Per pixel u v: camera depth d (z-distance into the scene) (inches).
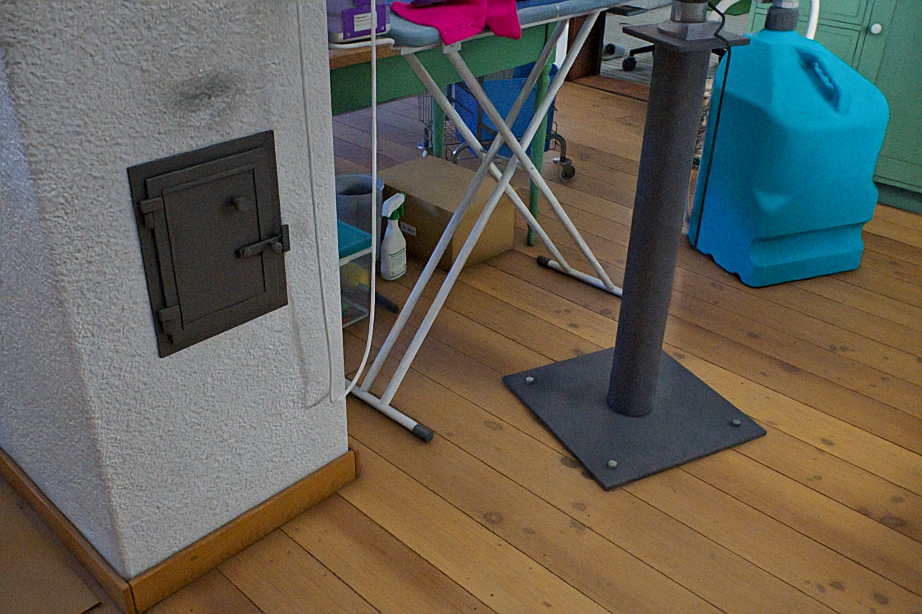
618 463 73.93
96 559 59.86
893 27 116.69
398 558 64.58
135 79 46.06
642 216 70.67
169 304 52.22
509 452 75.58
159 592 60.09
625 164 138.57
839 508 70.52
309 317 61.97
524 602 61.30
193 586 61.77
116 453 53.87
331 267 61.79
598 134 151.18
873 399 83.95
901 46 116.83
